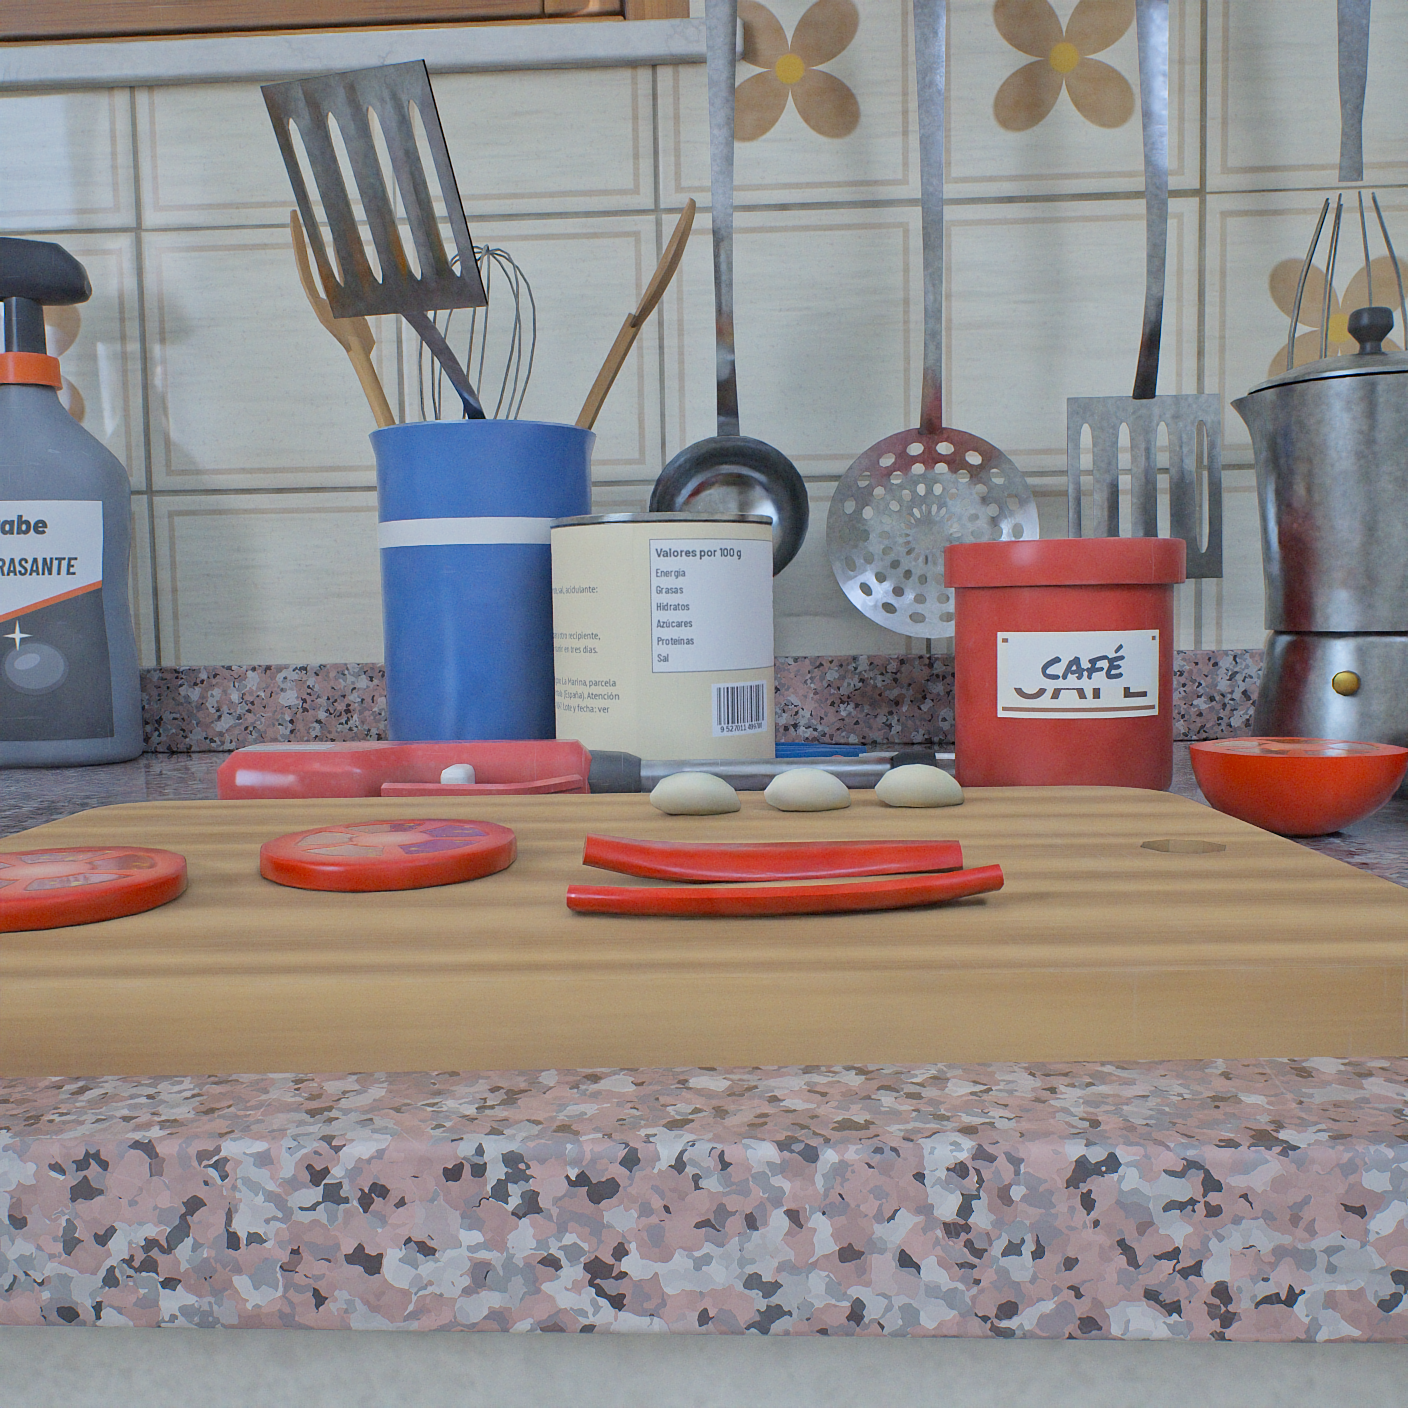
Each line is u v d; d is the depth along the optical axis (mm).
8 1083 245
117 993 246
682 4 866
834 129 780
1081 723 553
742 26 769
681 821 420
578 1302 213
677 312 793
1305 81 763
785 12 776
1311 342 774
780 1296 211
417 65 535
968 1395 233
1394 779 454
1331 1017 245
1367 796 451
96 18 892
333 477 812
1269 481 578
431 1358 238
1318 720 562
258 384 810
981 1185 208
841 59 777
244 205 802
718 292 695
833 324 788
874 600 734
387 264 588
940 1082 237
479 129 791
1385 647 552
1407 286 769
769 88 780
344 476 811
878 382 789
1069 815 418
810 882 326
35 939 283
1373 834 468
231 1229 216
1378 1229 205
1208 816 412
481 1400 238
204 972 255
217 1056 247
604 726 586
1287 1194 206
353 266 595
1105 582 545
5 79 793
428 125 547
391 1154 213
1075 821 407
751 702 596
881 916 290
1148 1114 220
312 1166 214
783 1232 211
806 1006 246
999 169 776
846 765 538
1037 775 560
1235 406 605
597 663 586
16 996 247
